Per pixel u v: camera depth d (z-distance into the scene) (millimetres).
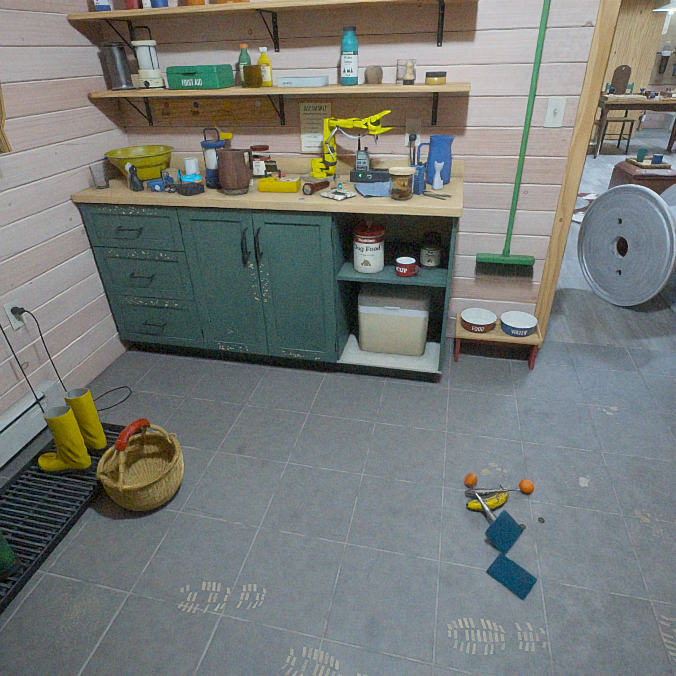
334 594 1412
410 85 1871
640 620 1320
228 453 1926
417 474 1802
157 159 2212
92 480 1817
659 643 1267
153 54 2090
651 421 2014
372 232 1986
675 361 2385
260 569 1488
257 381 2344
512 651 1263
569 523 1597
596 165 6275
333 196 1896
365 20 1956
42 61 1918
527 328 2269
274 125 2260
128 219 2144
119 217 2149
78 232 2198
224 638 1313
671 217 2451
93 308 2341
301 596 1410
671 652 1246
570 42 1839
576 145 2002
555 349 2512
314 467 1848
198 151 2416
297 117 2218
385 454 1896
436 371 2206
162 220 2106
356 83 1975
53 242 2063
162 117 2342
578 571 1450
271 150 2326
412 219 2329
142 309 2402
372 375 2359
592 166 6230
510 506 1664
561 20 1810
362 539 1569
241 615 1366
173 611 1381
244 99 2209
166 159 2263
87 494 1718
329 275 2050
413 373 2300
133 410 2178
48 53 1942
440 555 1511
